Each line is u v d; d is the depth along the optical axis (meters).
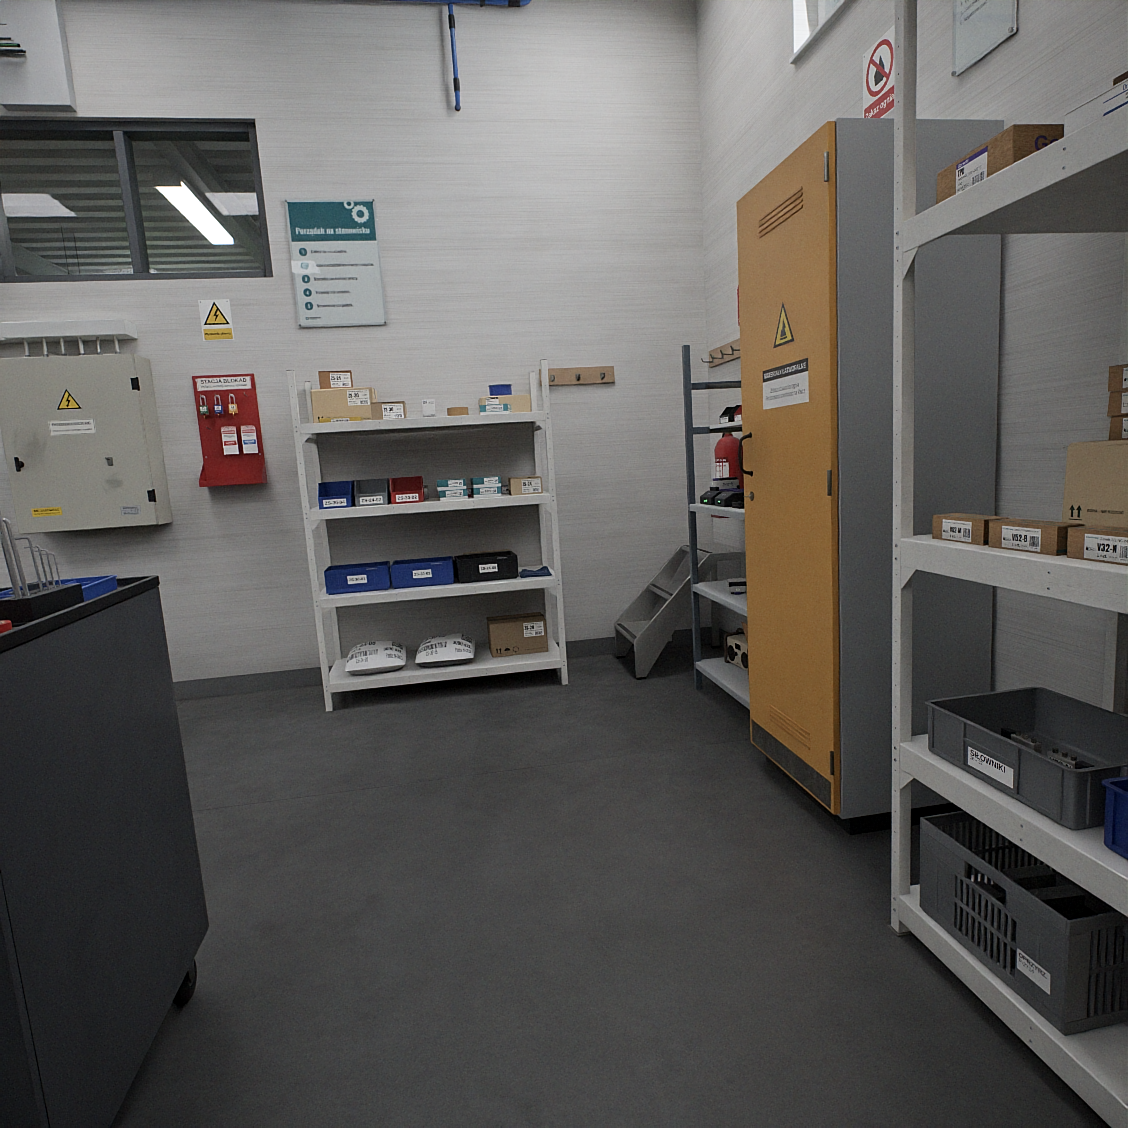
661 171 4.059
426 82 3.797
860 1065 1.383
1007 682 2.152
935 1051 1.404
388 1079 1.419
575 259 4.046
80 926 1.163
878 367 1.993
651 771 2.723
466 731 3.253
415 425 3.522
